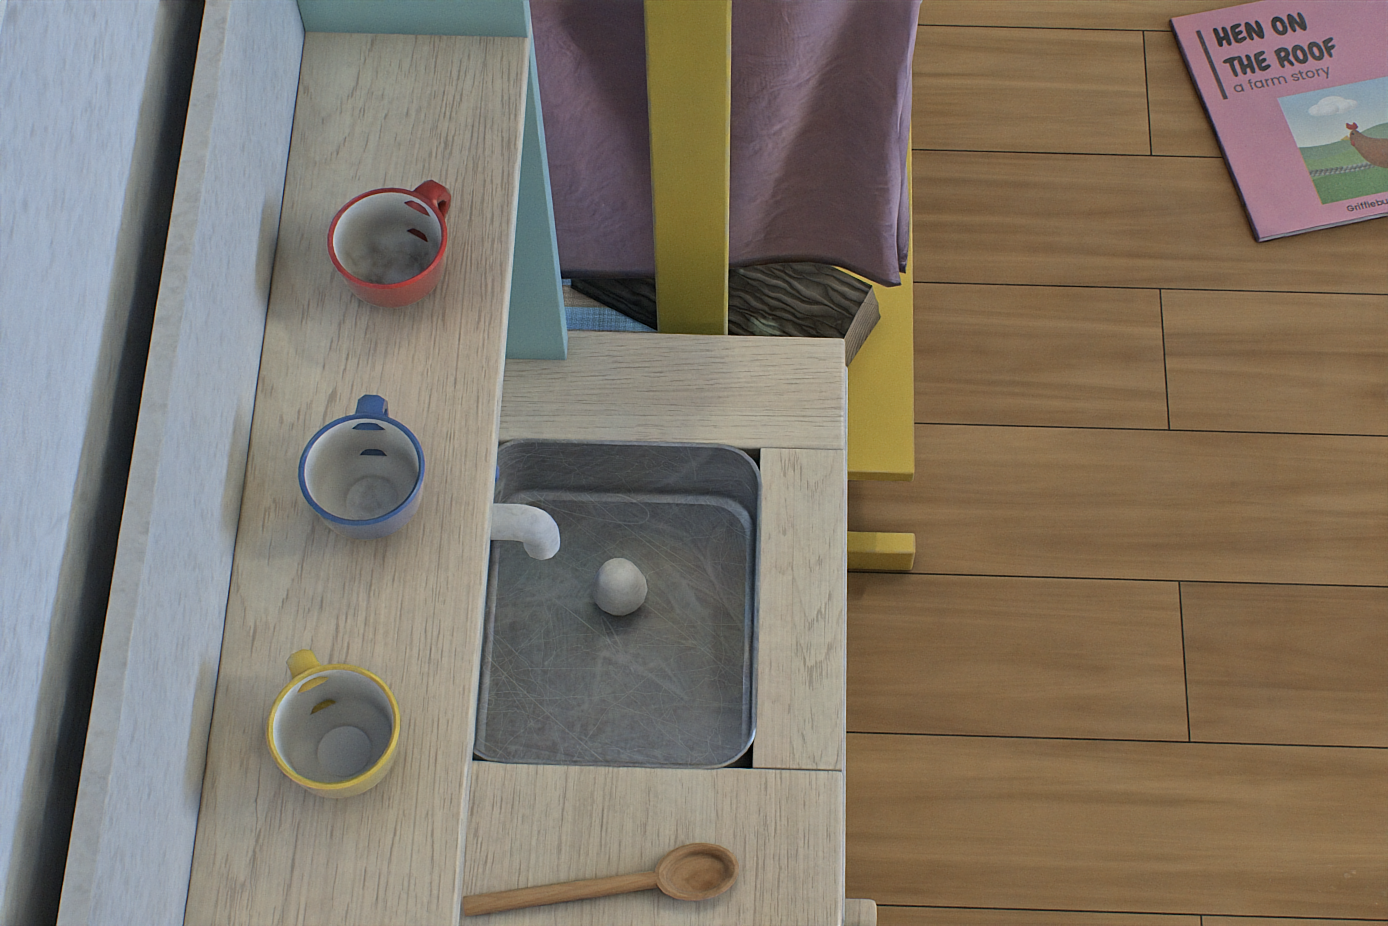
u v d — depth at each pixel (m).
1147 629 2.001
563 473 1.544
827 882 1.371
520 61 1.204
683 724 1.495
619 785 1.398
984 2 2.305
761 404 1.516
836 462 1.497
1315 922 1.885
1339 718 1.964
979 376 2.114
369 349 1.127
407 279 1.098
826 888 1.370
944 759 1.948
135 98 1.012
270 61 1.130
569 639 1.522
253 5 1.088
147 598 0.924
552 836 1.384
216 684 1.050
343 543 1.080
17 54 0.848
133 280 1.017
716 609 1.531
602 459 1.523
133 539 0.922
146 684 0.926
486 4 1.187
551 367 1.528
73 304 0.928
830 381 1.524
